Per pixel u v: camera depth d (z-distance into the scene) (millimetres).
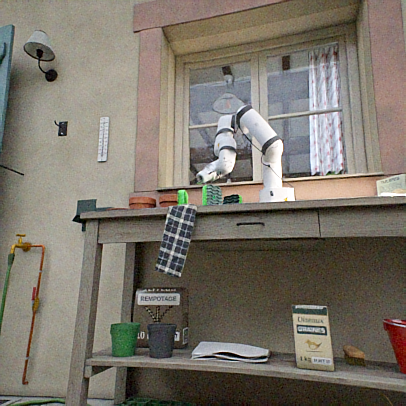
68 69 2451
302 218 1360
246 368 1293
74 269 2086
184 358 1452
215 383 1747
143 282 1959
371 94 1929
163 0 2363
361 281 1689
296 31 2369
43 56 2464
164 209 1487
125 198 2113
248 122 1503
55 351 1996
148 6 2384
